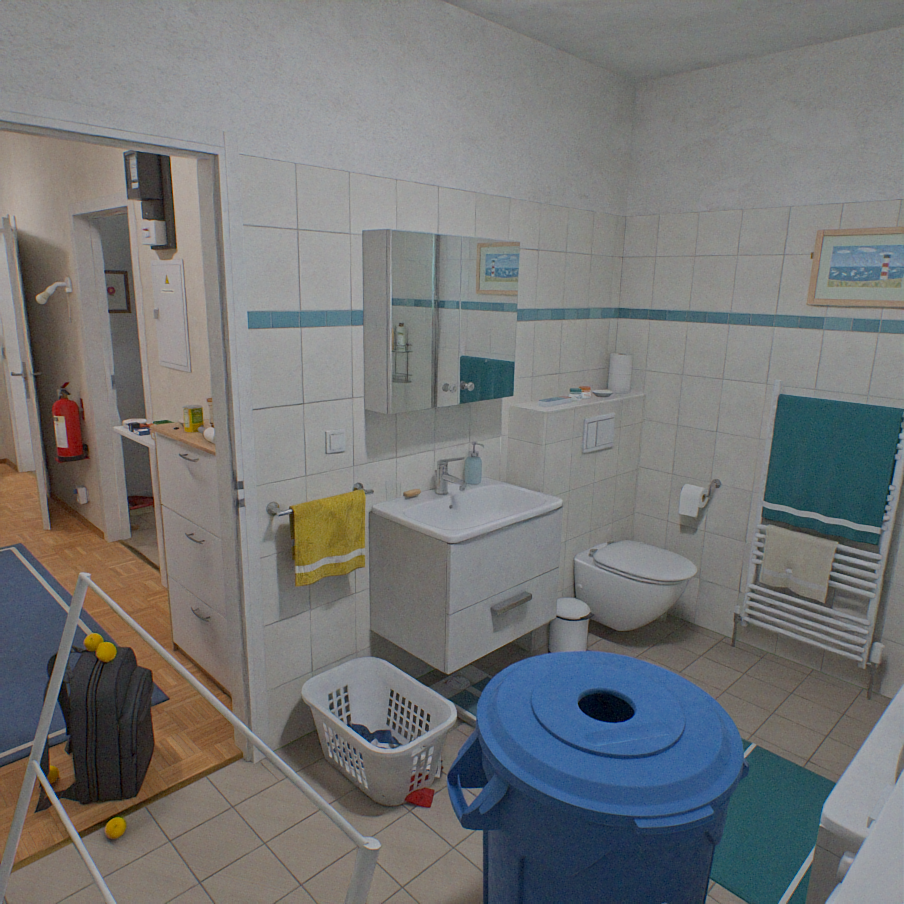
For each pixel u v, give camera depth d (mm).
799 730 2657
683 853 1351
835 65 2666
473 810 1415
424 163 2450
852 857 1067
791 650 3151
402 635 2542
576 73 2939
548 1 2356
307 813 2184
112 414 4245
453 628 2359
